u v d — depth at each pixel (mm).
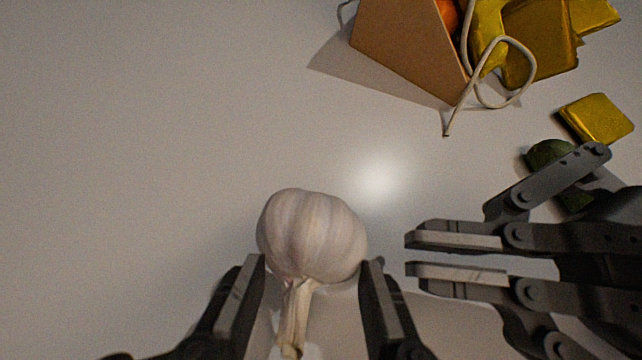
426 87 325
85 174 217
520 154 317
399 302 86
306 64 310
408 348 65
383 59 325
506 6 349
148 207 216
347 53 330
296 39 323
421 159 287
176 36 291
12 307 176
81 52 261
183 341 61
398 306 84
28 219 197
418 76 318
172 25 296
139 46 277
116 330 181
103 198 213
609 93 402
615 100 397
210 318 73
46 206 203
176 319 190
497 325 231
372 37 308
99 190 214
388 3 265
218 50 294
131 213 212
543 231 98
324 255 94
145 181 224
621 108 392
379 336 73
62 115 233
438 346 216
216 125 257
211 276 205
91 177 217
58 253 193
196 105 262
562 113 342
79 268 191
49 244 194
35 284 183
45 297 181
